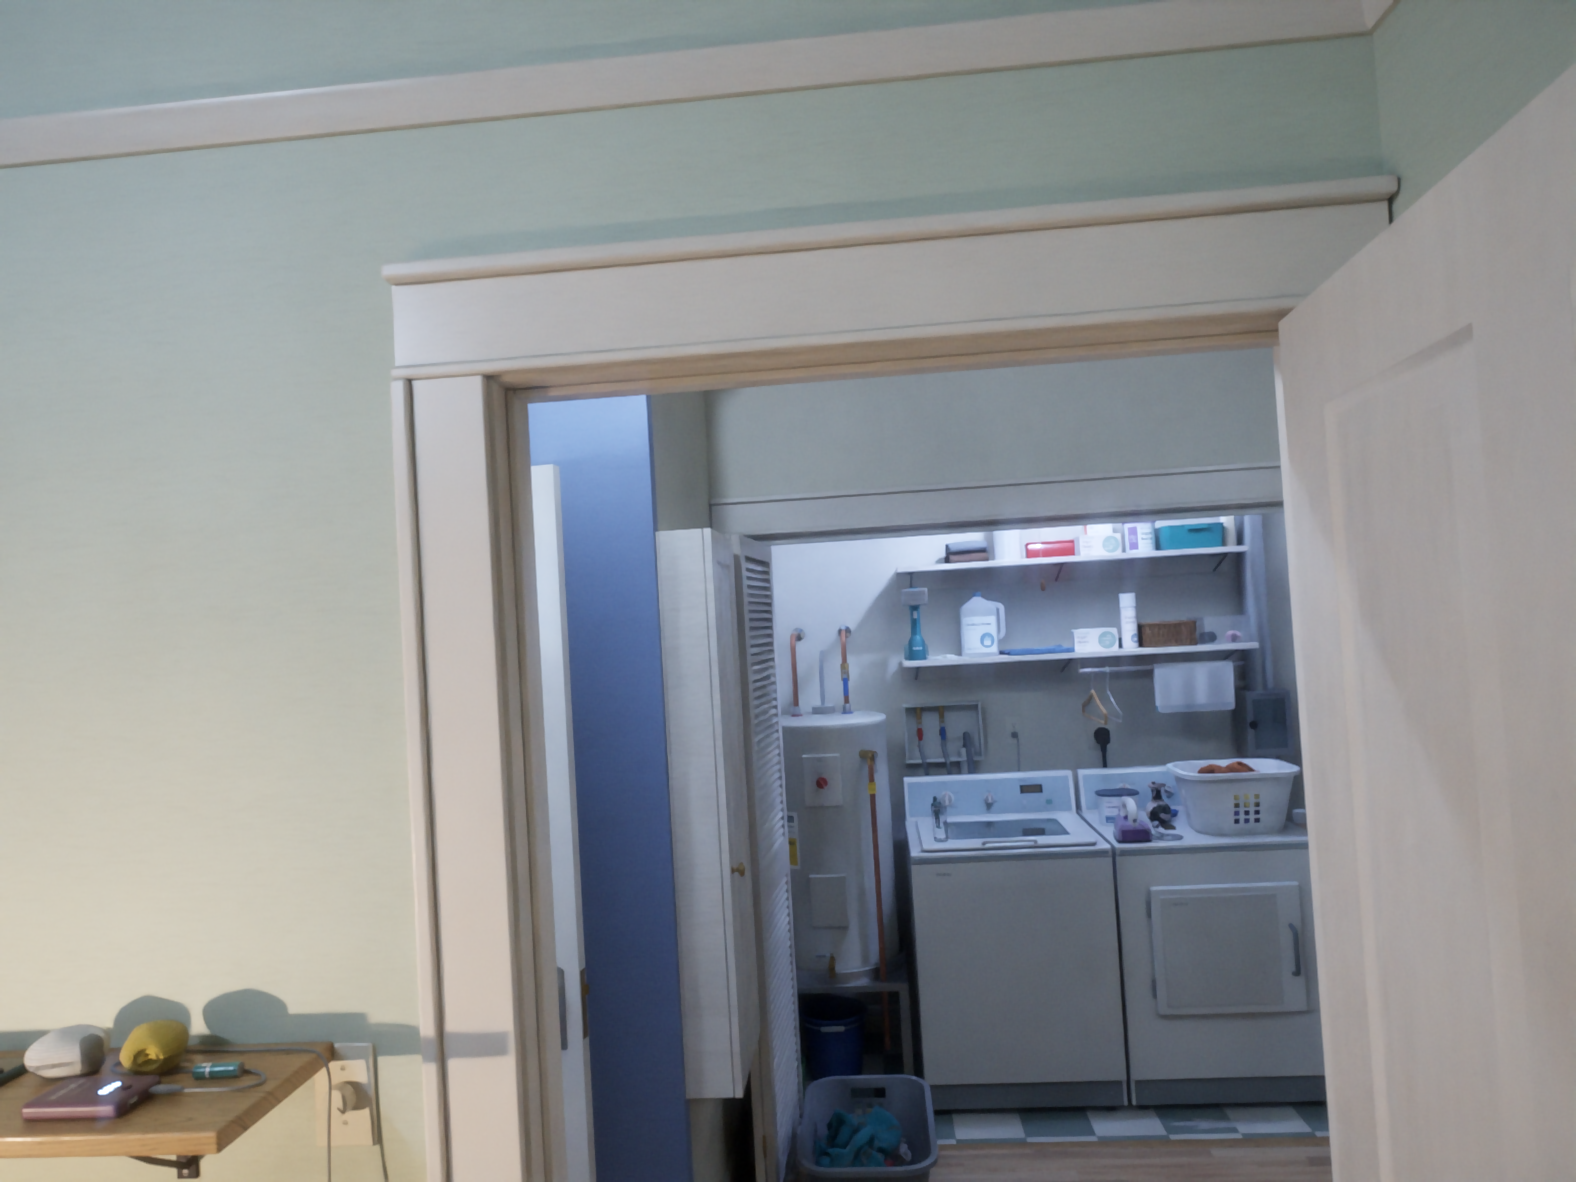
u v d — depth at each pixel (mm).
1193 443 3326
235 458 1191
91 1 1219
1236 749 4279
